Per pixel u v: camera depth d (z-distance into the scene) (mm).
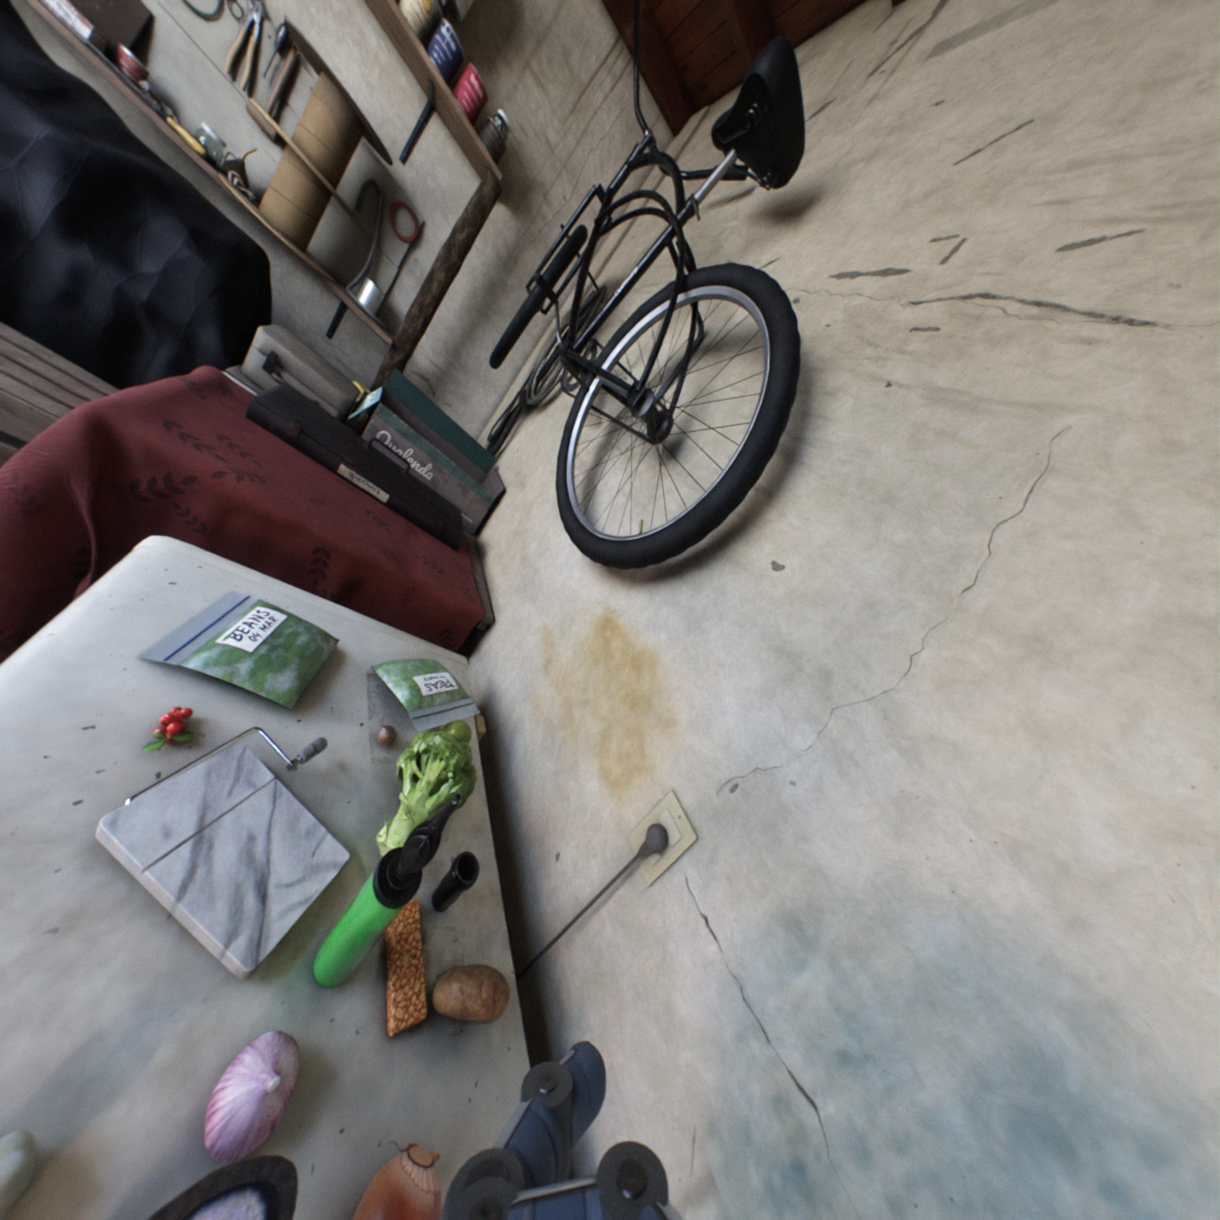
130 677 369
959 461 434
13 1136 172
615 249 1718
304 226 1169
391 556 888
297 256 1196
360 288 1425
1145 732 269
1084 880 265
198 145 976
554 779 724
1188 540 285
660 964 465
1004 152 528
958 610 386
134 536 593
